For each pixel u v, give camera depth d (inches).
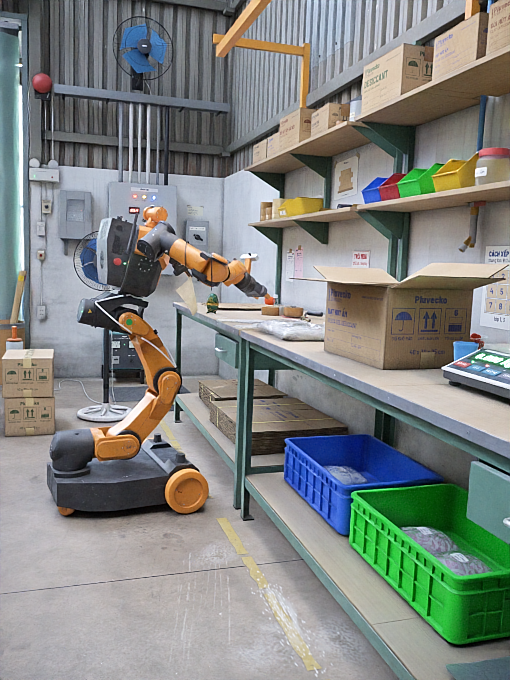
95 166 228.97
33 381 154.68
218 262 102.40
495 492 45.36
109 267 107.31
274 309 139.19
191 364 245.28
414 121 106.78
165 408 115.86
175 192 226.27
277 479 108.45
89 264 168.49
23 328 212.00
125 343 221.74
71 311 229.36
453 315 73.88
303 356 80.35
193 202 237.36
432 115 102.13
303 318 127.81
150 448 124.06
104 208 228.08
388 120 106.74
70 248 226.40
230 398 151.65
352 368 72.13
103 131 229.29
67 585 86.21
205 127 238.85
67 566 91.48
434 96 90.81
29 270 223.46
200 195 237.79
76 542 99.22
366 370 71.10
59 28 220.25
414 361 72.91
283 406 143.10
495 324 90.73
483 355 62.77
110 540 100.35
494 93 88.15
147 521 108.07
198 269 102.09
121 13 225.89
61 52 221.73
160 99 224.02
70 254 226.66
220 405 141.79
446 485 87.02
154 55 210.42
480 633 62.86
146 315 237.65
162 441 126.73
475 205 90.80
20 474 128.77
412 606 68.27
